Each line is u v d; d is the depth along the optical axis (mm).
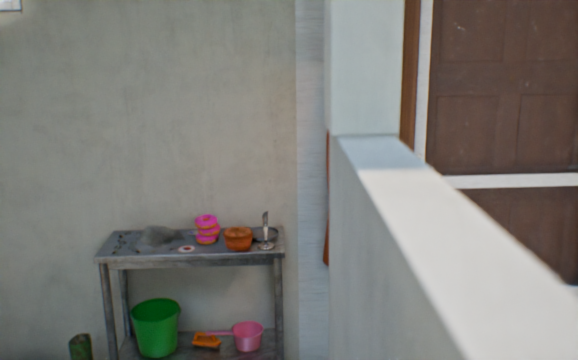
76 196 2505
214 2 2305
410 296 444
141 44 2338
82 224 2542
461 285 399
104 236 2562
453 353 339
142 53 2348
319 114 2449
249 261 2305
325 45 984
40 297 2631
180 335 2645
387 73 910
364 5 880
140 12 2304
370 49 899
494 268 426
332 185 1015
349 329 825
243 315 2700
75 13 2294
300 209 2565
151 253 2279
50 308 2648
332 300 1065
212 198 2533
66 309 2653
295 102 2431
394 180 669
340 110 923
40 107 2392
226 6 2311
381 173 701
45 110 2396
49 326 2673
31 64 2342
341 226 893
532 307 367
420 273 419
